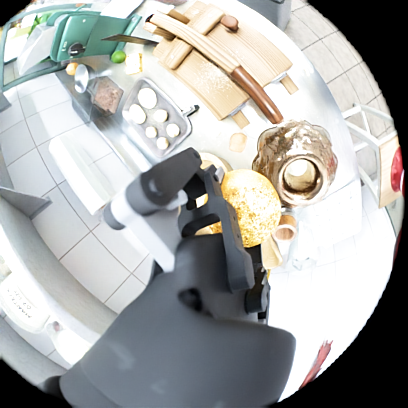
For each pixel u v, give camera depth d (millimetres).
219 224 115
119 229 51
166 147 506
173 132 437
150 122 503
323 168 187
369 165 325
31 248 185
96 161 524
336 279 353
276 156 260
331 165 183
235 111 288
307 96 181
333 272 411
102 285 383
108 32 247
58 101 489
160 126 490
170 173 51
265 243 480
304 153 206
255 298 51
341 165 192
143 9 201
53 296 128
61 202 404
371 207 287
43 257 219
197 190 89
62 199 409
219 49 158
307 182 259
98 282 381
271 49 132
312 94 168
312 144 194
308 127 200
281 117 179
